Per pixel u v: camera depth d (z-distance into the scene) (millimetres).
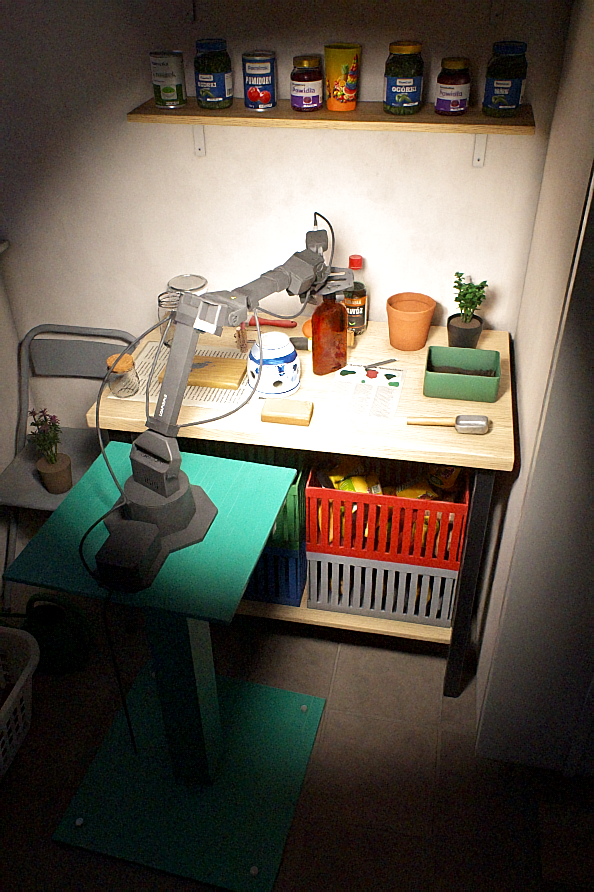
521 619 1683
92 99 1951
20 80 1960
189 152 1979
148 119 1751
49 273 2269
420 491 2074
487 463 1628
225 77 1739
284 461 2272
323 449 1693
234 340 2051
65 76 1931
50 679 2218
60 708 2138
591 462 1417
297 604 2179
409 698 2145
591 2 1370
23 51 1917
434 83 1775
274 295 2165
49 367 2380
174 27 1816
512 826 1853
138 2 1801
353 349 2000
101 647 2308
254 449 2269
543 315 1548
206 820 1862
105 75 1910
